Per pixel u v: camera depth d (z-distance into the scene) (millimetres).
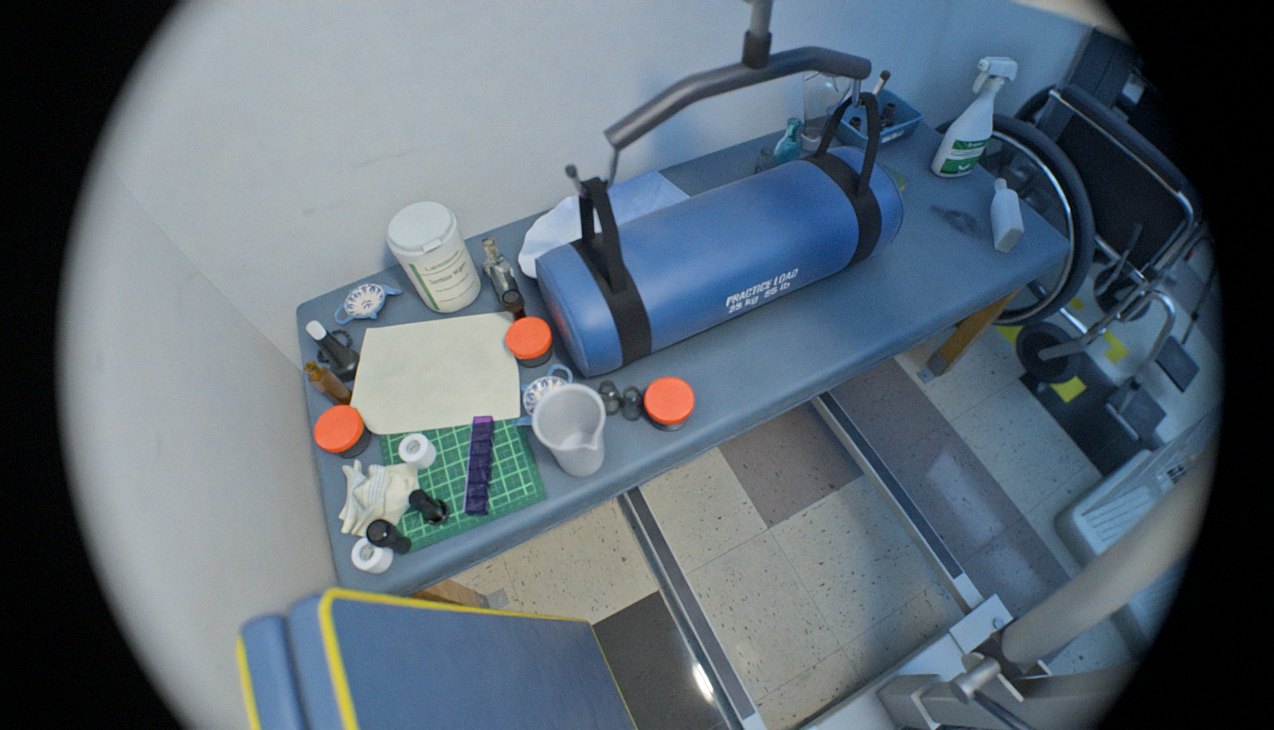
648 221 792
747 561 1190
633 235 772
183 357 692
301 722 320
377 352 866
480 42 779
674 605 1143
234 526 660
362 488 680
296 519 839
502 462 753
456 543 694
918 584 1144
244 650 338
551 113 938
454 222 809
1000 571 1147
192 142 671
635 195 1060
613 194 1052
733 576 1173
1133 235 959
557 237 983
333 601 369
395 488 707
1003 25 1289
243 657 335
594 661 985
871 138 737
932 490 1263
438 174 927
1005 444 1320
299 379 1096
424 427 786
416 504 639
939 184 1068
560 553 1210
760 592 1152
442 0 704
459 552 691
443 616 523
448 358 853
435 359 853
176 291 730
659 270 738
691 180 1083
